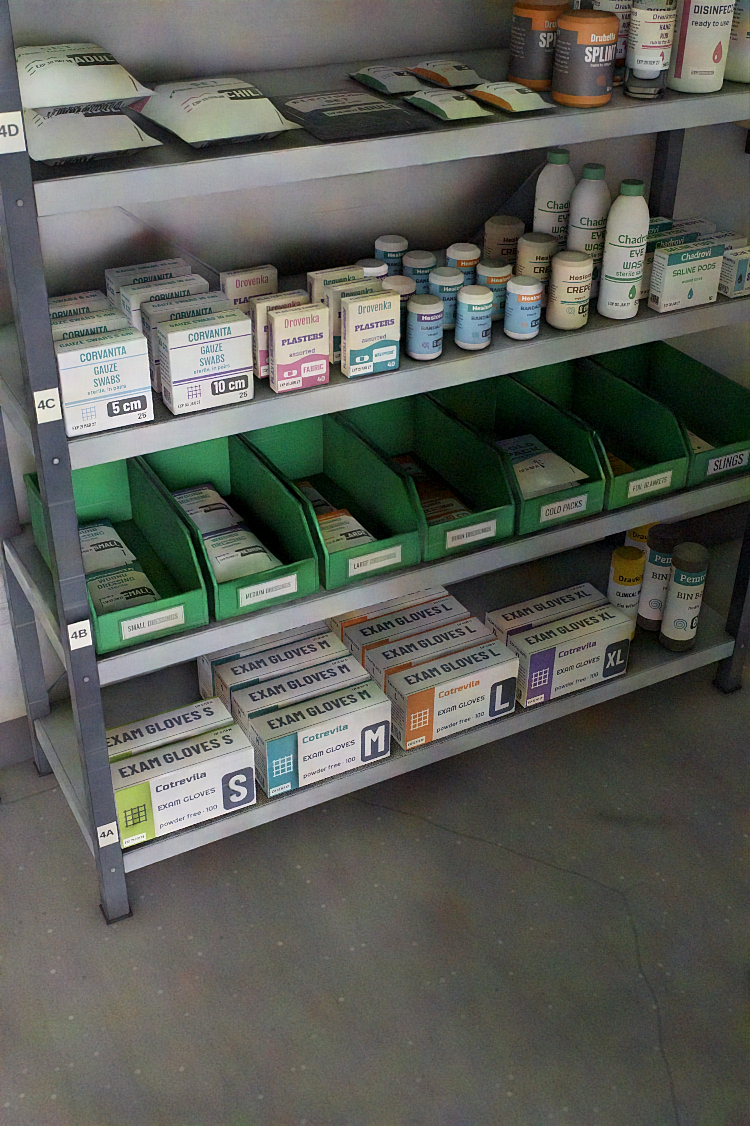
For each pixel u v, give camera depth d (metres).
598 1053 1.818
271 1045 1.822
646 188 2.368
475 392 2.282
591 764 2.335
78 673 1.744
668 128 1.775
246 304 1.789
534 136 1.676
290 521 1.918
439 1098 1.754
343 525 1.980
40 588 1.904
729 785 2.293
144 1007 1.874
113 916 2.005
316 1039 1.832
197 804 1.992
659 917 2.031
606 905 2.051
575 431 2.115
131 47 1.801
